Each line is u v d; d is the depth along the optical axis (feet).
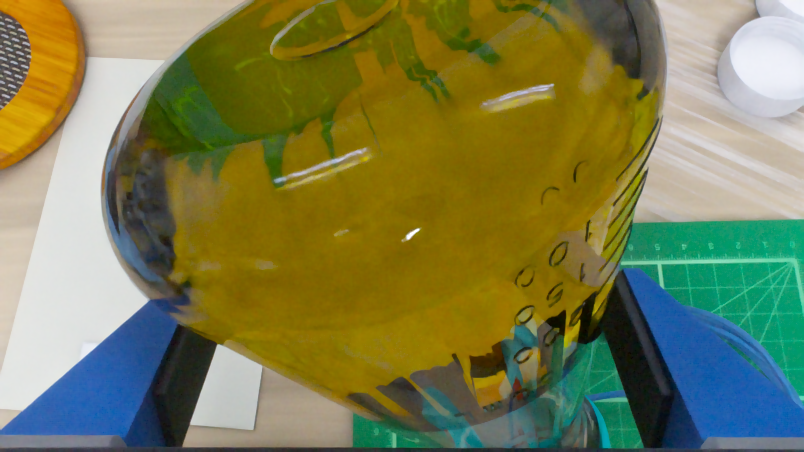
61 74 0.983
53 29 1.007
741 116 0.947
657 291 0.415
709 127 0.945
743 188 0.915
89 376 0.354
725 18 0.996
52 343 0.894
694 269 0.873
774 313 0.851
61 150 0.981
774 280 0.864
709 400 0.337
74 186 0.962
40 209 0.957
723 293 0.862
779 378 0.795
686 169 0.927
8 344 0.897
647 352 0.373
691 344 0.373
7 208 0.960
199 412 0.857
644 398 0.374
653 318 0.393
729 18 0.996
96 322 0.900
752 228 0.886
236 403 0.859
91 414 0.332
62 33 1.004
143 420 0.340
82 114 0.997
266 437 0.847
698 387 0.345
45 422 0.327
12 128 0.959
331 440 0.842
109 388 0.347
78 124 0.992
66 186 0.963
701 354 0.366
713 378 0.350
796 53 0.950
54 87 0.977
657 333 0.381
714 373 0.354
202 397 0.863
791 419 0.326
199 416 0.856
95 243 0.934
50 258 0.931
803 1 0.975
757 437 0.311
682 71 0.973
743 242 0.881
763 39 0.959
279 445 0.843
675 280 0.870
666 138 0.943
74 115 0.997
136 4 1.056
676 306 0.402
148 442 0.347
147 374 0.355
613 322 0.432
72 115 0.997
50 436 0.309
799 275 0.864
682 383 0.347
